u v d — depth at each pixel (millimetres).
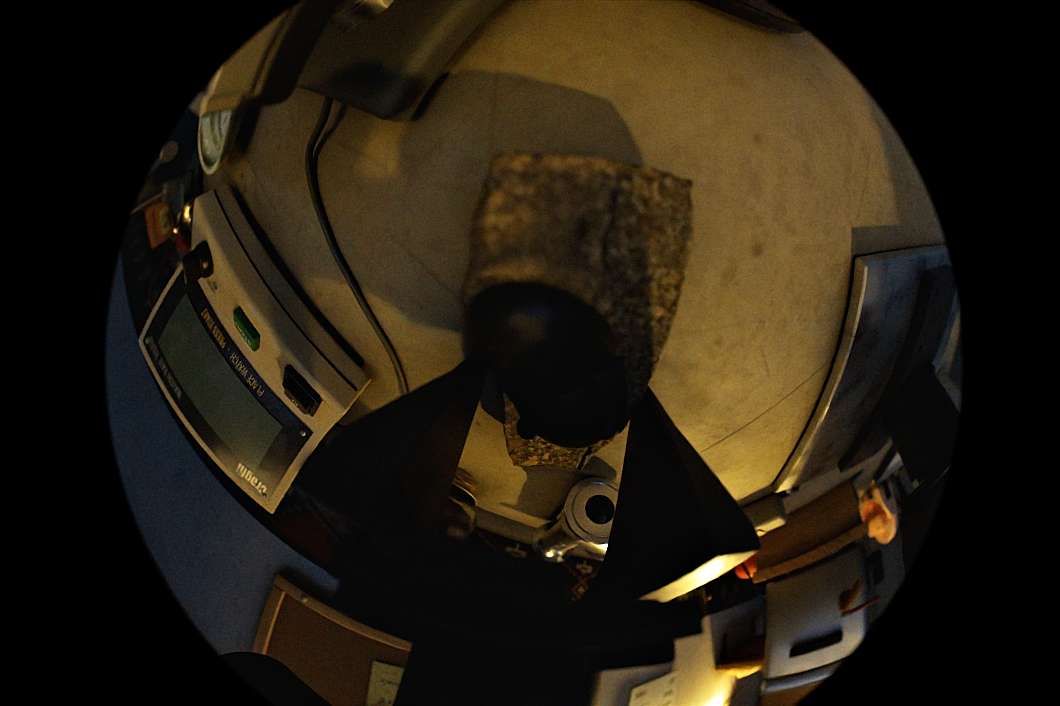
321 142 59
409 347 126
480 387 103
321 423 132
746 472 147
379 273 100
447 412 71
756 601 377
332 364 120
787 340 79
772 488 161
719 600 337
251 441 100
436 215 81
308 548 143
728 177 52
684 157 53
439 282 99
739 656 182
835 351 72
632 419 107
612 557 82
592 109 50
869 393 65
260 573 89
